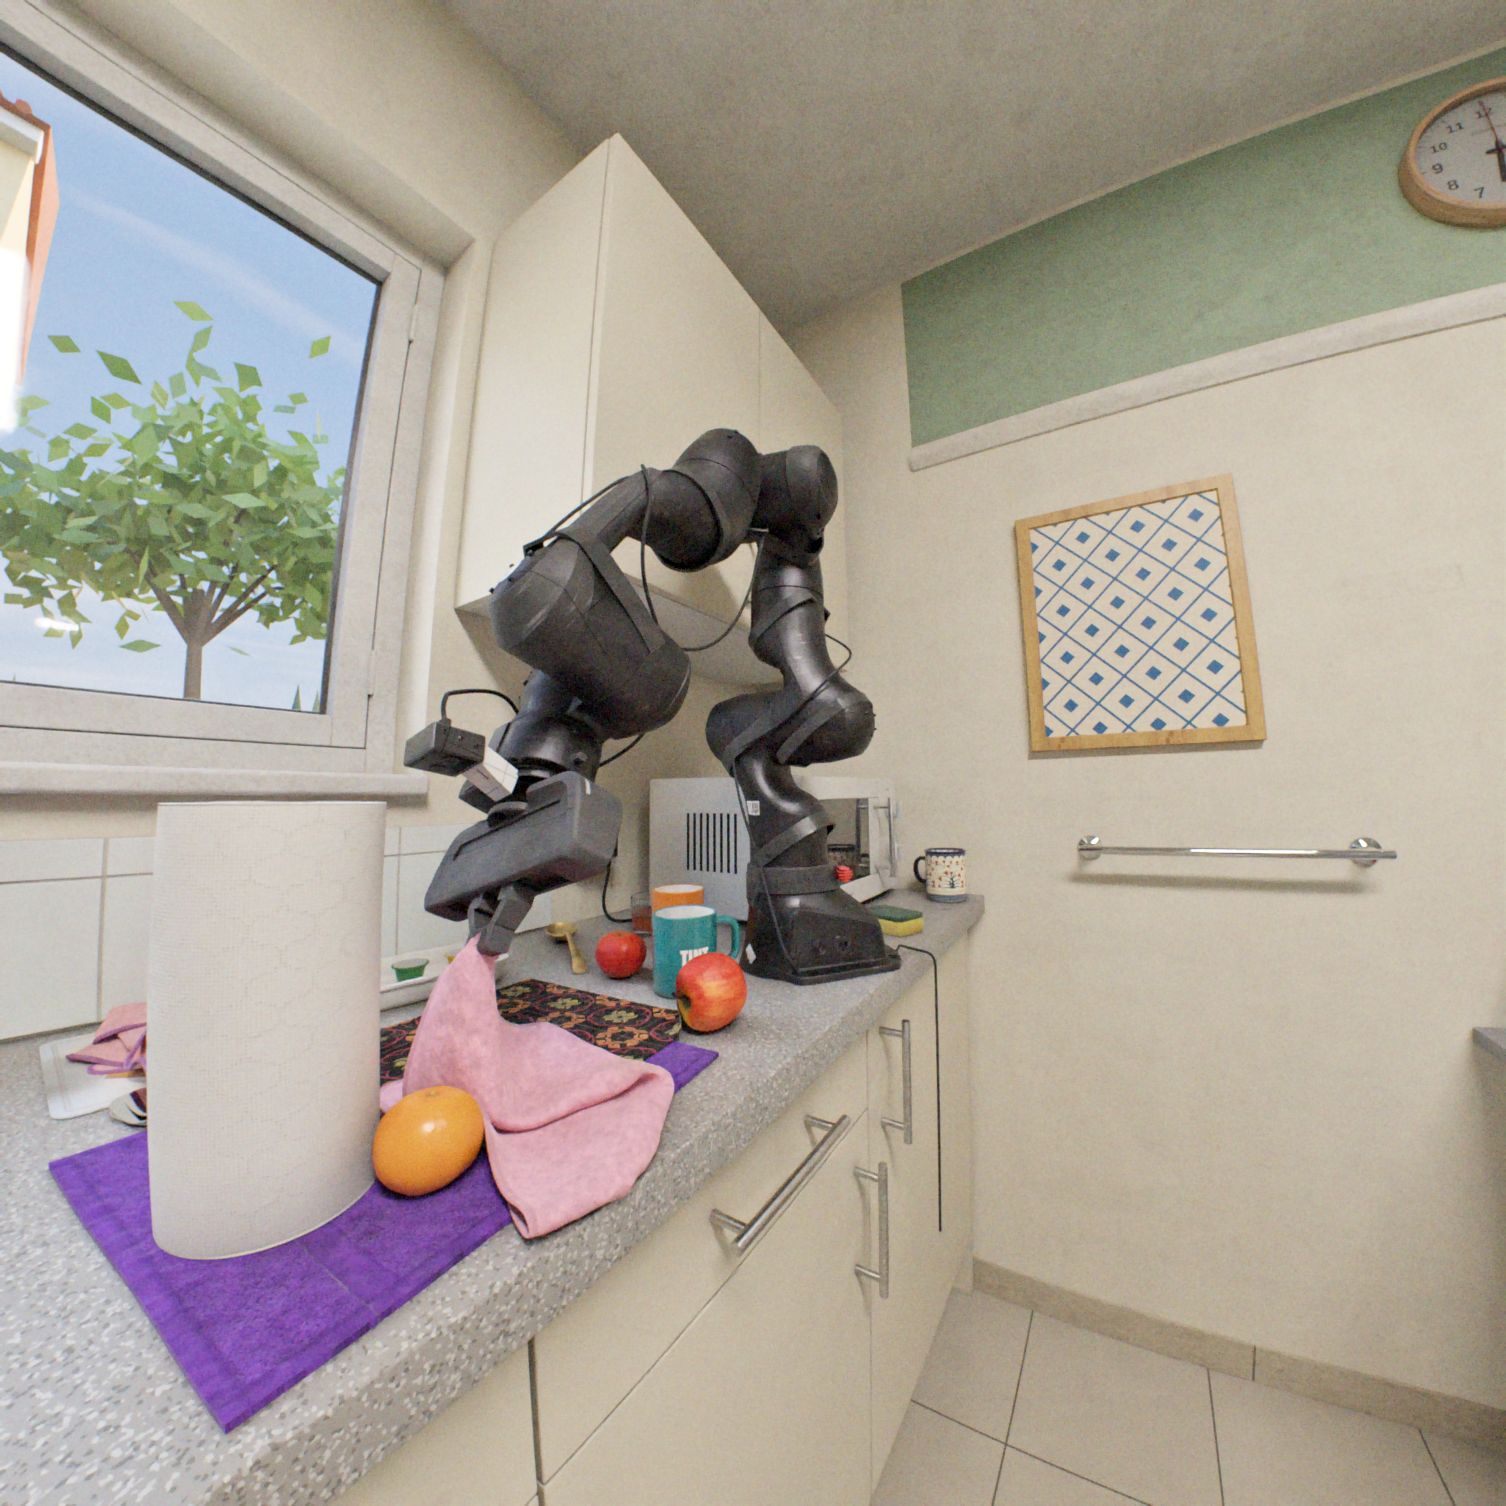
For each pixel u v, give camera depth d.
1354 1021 0.863
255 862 0.257
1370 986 0.857
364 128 0.728
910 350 1.421
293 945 0.264
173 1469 0.143
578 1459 0.295
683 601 0.843
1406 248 0.886
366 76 0.726
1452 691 0.833
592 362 0.715
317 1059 0.267
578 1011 0.573
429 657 0.810
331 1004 0.276
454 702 0.839
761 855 0.715
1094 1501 0.705
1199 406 1.065
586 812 0.379
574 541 0.425
